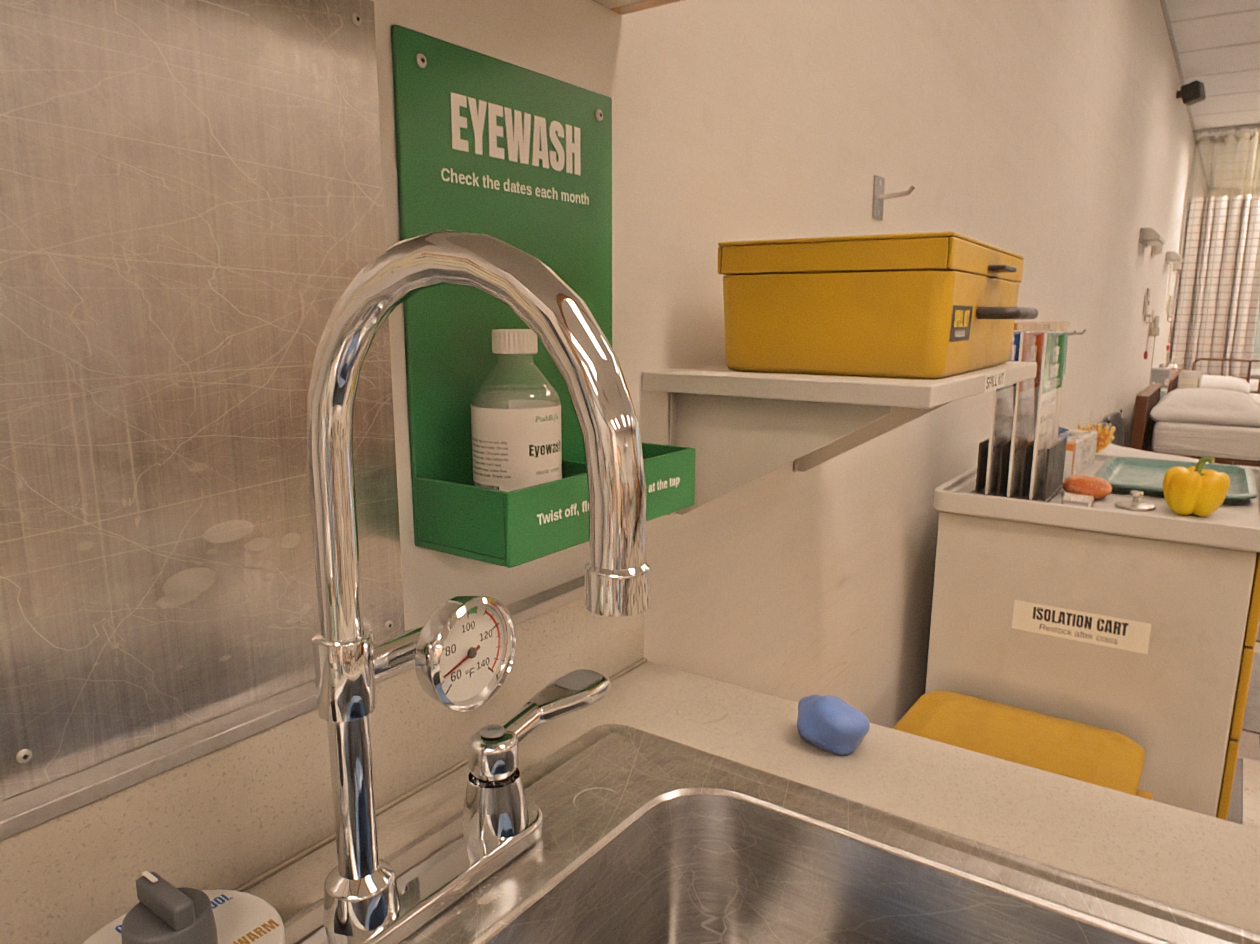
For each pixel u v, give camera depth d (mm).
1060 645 1391
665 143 793
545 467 586
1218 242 6596
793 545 1140
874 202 1232
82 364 412
